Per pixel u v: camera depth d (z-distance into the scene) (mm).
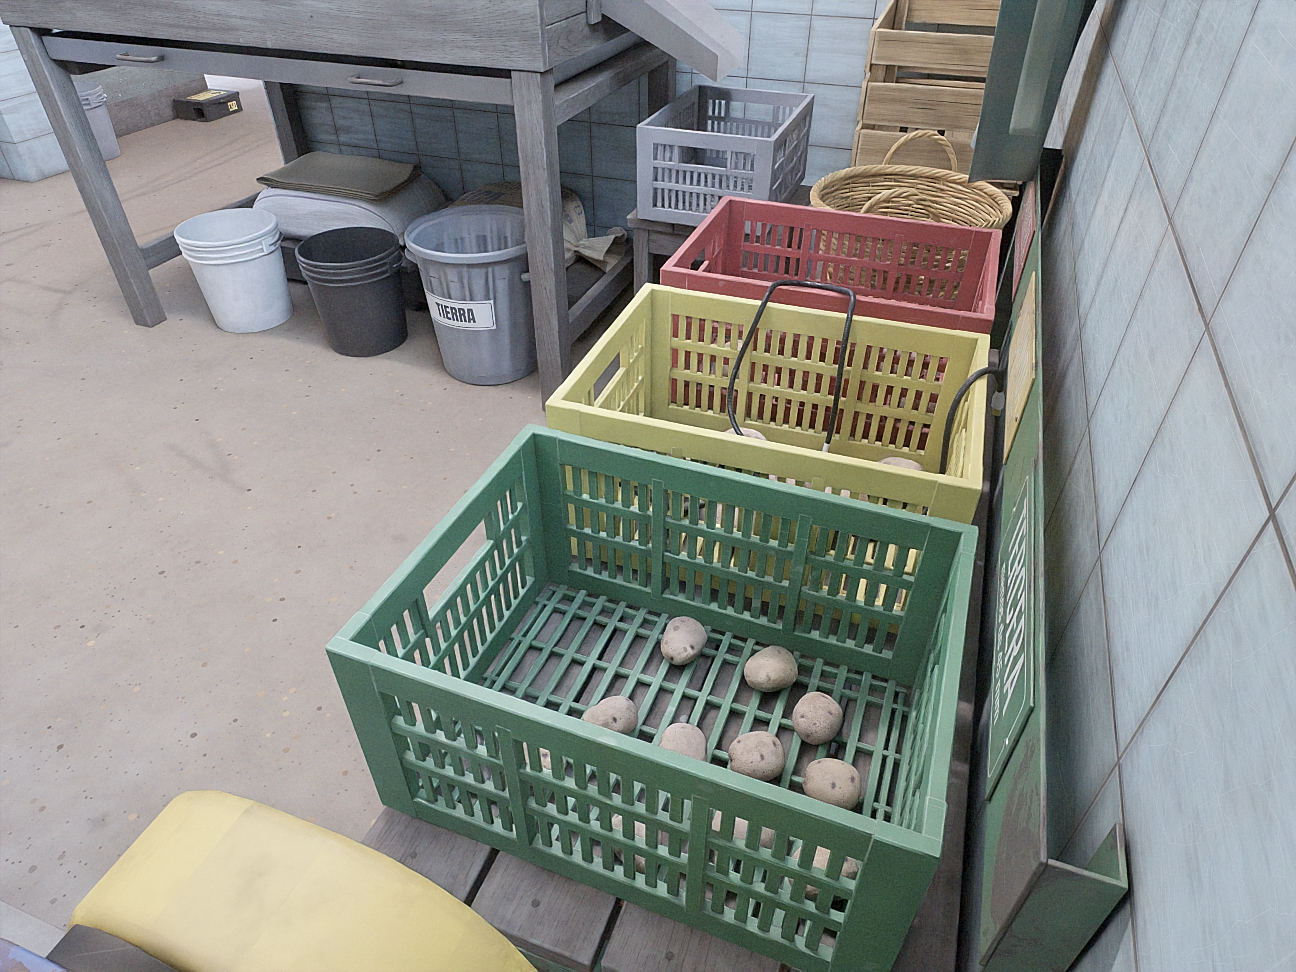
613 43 1919
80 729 1275
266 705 1311
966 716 748
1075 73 1211
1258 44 419
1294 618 257
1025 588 480
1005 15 938
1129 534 443
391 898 268
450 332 1993
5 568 1555
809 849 485
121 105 3765
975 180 1038
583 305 1988
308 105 2638
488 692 522
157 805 1175
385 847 649
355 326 2125
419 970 259
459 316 1943
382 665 538
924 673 713
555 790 551
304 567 1559
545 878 630
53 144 3330
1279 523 281
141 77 3826
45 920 1050
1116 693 405
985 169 1036
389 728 585
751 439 742
